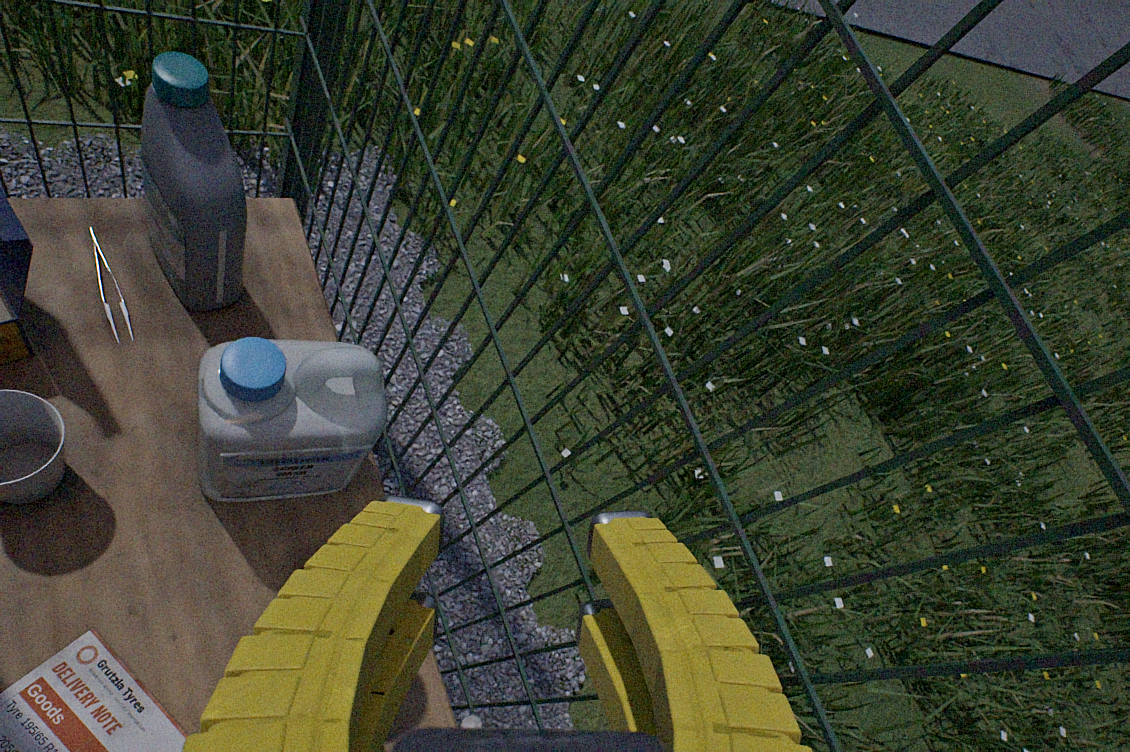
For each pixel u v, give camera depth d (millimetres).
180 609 555
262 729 101
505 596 1505
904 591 2103
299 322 711
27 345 563
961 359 2835
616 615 194
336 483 619
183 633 549
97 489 562
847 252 321
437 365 1669
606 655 178
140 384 612
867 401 2515
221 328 668
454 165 1958
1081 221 4527
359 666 120
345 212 943
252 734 100
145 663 529
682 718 116
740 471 1889
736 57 3001
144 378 616
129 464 581
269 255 726
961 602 2187
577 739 74
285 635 123
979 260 269
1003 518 2573
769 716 116
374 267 1700
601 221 465
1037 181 4228
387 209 808
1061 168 4895
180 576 565
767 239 2347
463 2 578
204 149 528
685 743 110
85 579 533
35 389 571
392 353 1618
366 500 666
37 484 500
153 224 615
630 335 469
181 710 528
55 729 488
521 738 73
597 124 2425
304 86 1017
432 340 1688
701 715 116
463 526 1526
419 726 604
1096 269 4245
